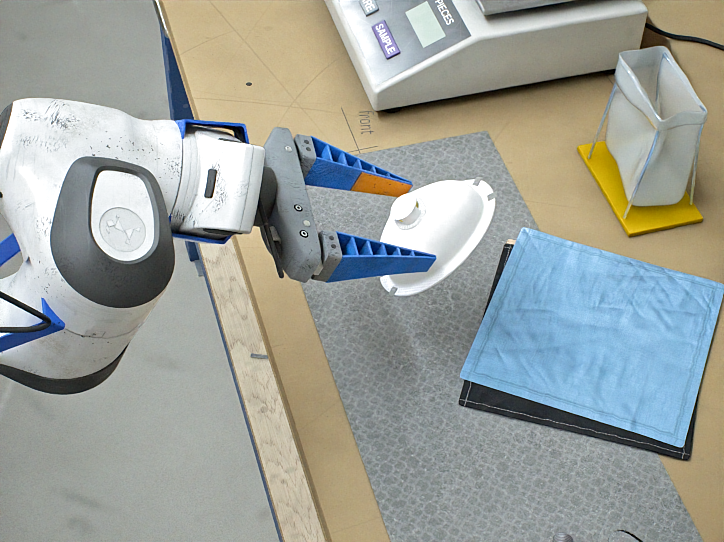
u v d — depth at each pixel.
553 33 1.341
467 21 1.336
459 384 1.130
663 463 1.081
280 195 1.002
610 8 1.355
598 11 1.351
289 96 1.384
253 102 1.376
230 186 0.922
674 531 1.036
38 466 2.126
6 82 2.773
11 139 0.890
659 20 1.487
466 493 1.056
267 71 1.411
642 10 1.355
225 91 1.387
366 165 1.093
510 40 1.331
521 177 1.308
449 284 1.208
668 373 1.140
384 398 1.119
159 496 2.093
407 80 1.331
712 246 1.249
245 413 1.995
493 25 1.331
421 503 1.049
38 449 2.148
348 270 1.011
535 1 1.332
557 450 1.086
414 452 1.082
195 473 2.124
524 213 1.272
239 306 2.103
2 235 2.472
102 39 2.877
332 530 1.032
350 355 1.149
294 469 1.897
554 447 1.088
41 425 2.181
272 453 1.915
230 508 2.081
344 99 1.382
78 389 0.967
